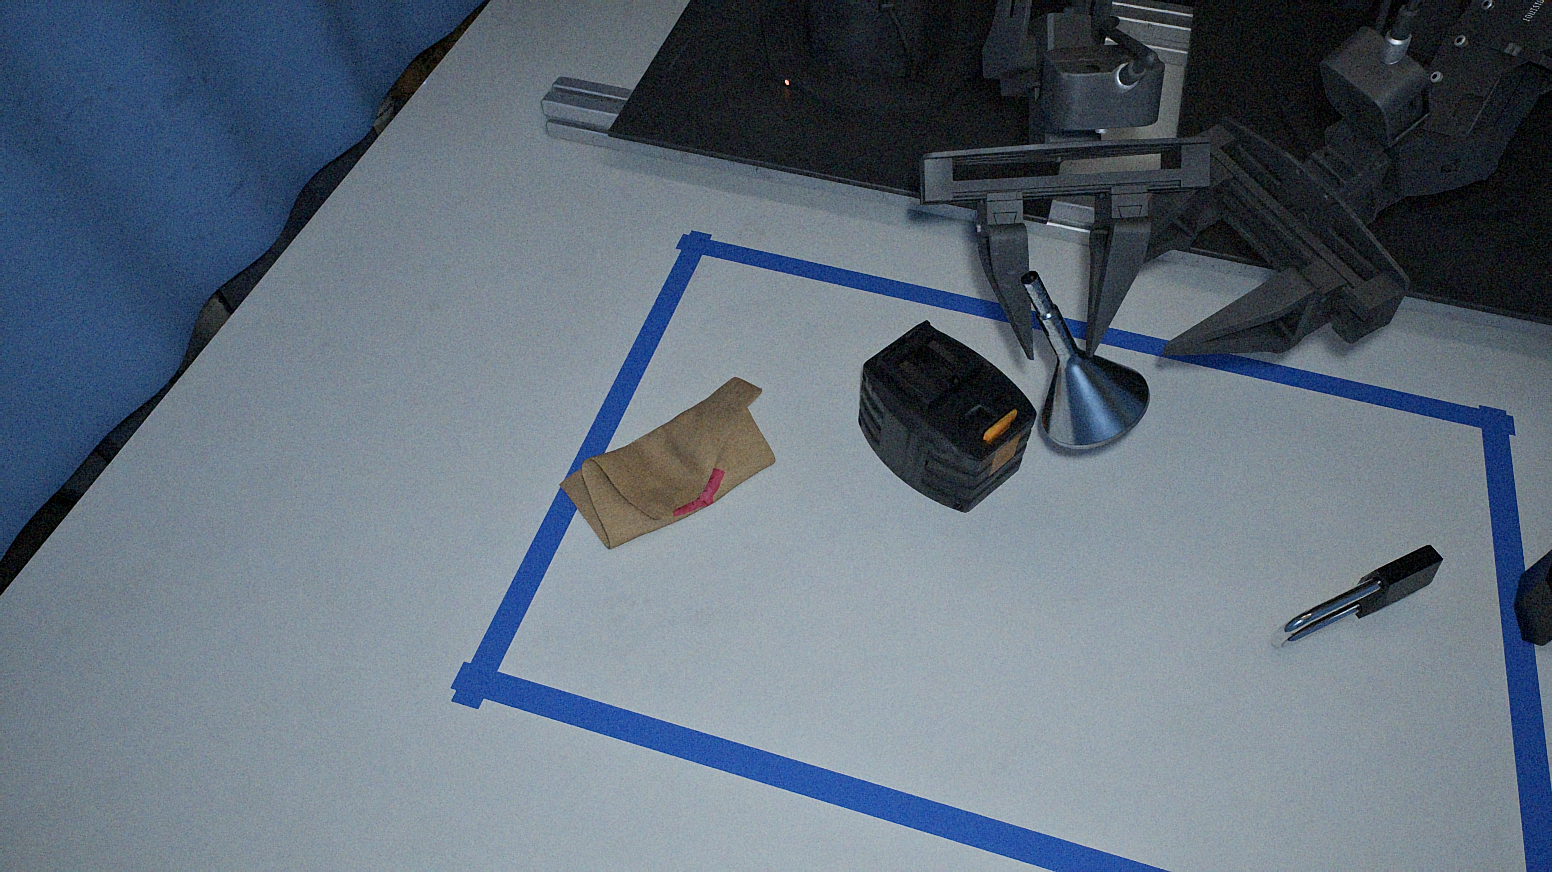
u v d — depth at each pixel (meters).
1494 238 0.819
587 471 0.725
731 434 0.738
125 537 0.715
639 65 1.027
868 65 0.914
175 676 0.656
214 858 0.593
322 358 0.808
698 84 0.934
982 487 0.712
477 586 0.693
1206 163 0.549
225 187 0.815
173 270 0.801
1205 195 0.602
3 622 0.678
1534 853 0.593
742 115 0.908
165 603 0.686
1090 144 0.533
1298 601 0.686
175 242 0.798
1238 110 0.912
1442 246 0.814
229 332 0.824
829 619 0.679
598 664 0.661
